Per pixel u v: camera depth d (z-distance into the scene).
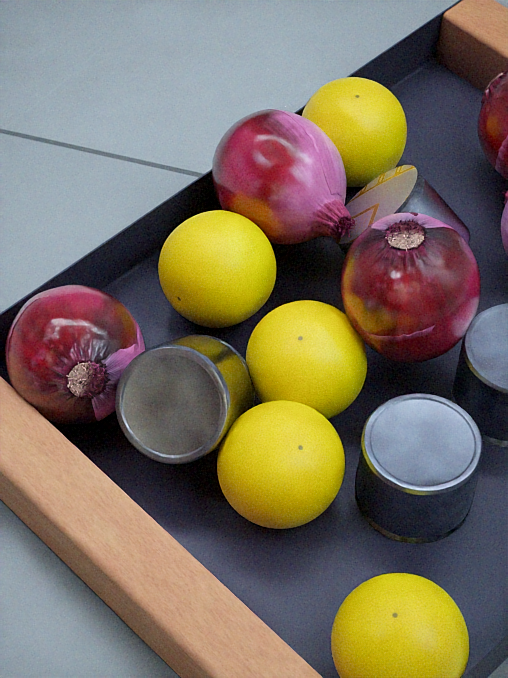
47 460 0.770
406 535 0.779
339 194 0.849
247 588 0.769
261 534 0.788
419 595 0.698
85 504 0.755
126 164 0.949
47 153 0.954
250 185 0.842
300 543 0.785
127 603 0.736
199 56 1.009
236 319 0.841
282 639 0.752
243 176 0.844
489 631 0.756
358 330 0.800
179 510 0.796
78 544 0.743
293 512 0.754
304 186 0.837
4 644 0.752
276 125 0.848
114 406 0.795
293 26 1.028
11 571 0.776
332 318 0.797
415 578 0.710
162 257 0.841
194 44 1.016
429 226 0.780
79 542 0.743
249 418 0.762
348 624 0.700
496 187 0.937
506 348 0.801
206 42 1.017
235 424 0.768
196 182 0.888
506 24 0.972
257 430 0.754
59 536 0.757
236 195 0.850
